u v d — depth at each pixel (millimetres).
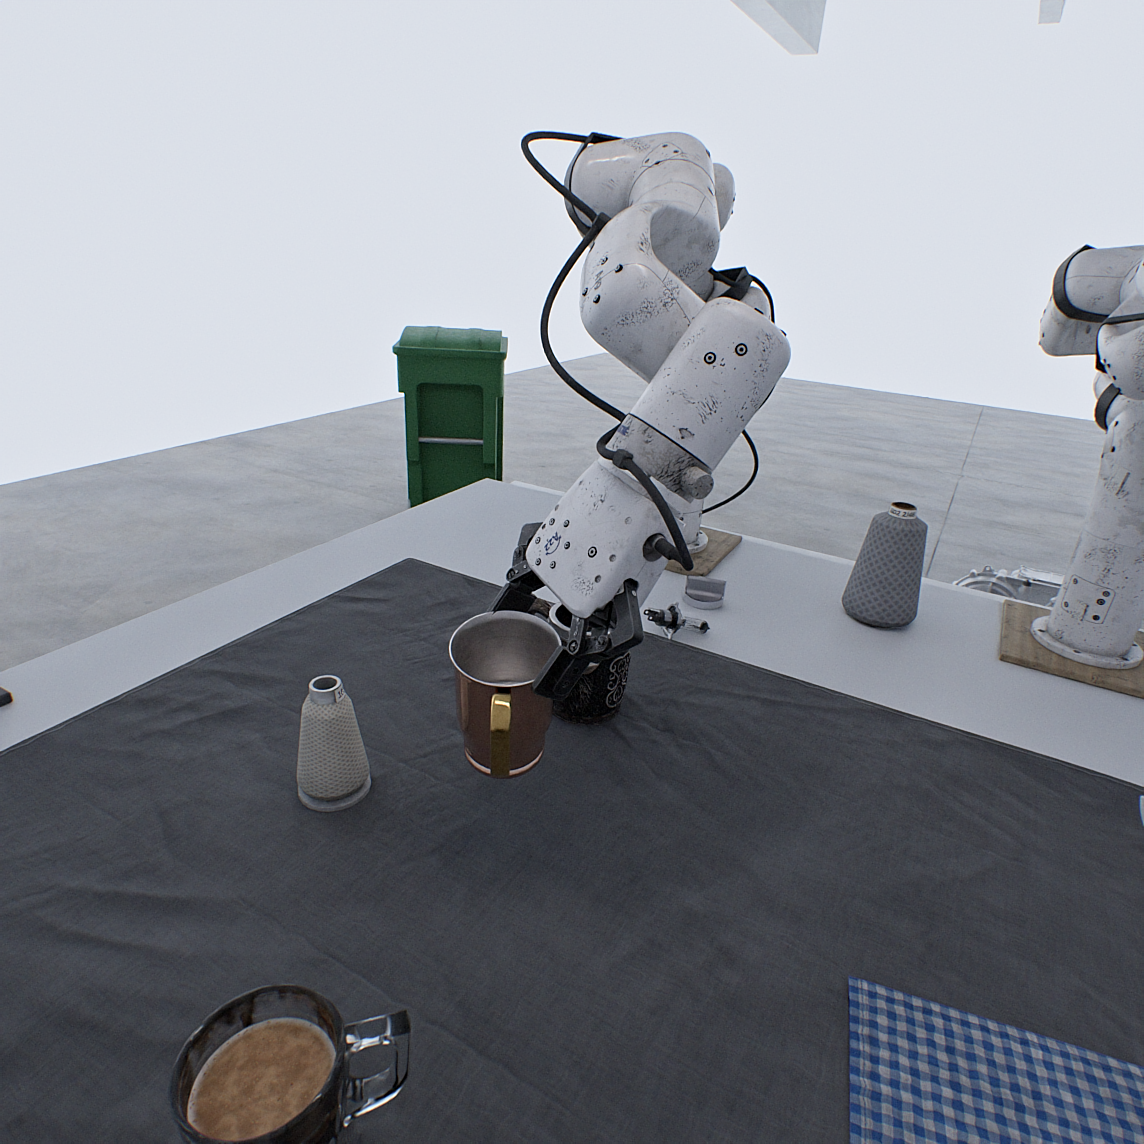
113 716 740
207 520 3308
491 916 552
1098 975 537
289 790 660
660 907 568
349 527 3332
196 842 599
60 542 3005
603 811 659
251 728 736
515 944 531
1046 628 995
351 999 487
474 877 584
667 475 514
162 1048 452
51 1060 441
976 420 6362
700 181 676
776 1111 439
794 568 1184
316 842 607
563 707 765
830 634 989
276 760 695
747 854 623
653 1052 467
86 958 502
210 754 697
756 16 9417
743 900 579
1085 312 976
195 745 708
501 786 681
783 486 4288
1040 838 661
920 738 787
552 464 4417
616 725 776
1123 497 872
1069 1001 516
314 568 1080
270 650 869
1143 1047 489
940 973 530
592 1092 443
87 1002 475
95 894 549
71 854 581
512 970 513
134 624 906
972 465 4975
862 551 1006
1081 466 5125
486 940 533
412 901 560
